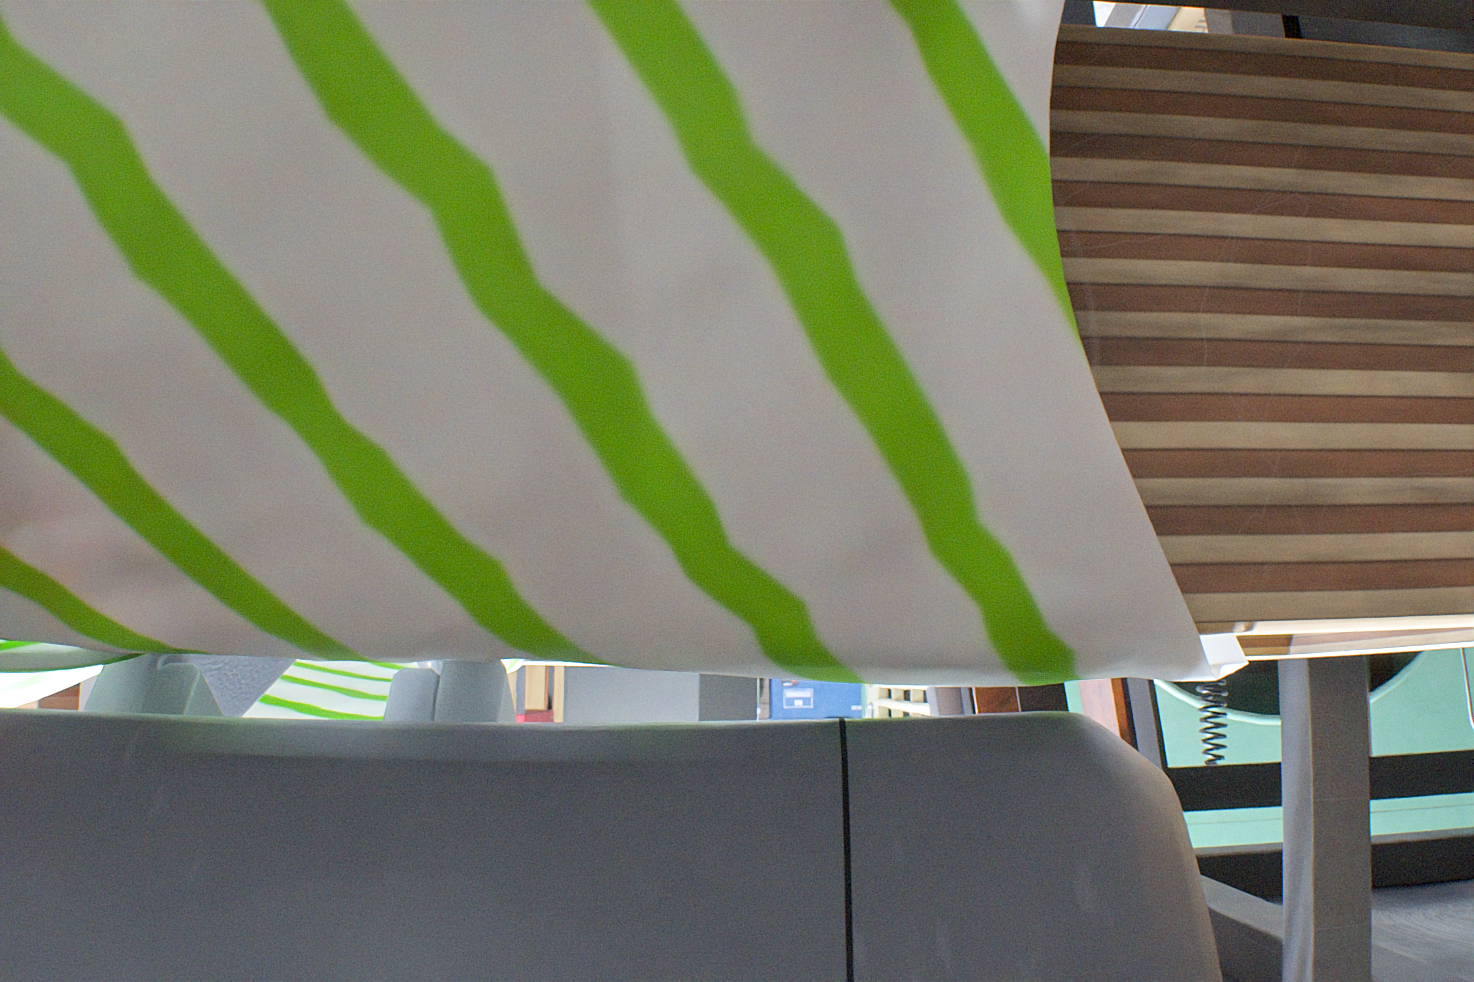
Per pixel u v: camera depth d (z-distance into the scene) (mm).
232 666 148
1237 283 121
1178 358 119
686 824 110
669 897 104
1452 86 125
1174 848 107
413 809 111
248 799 111
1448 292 120
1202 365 119
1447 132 124
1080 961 98
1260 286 120
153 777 112
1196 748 2042
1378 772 880
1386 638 316
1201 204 123
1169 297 120
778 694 5730
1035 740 118
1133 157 124
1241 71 126
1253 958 577
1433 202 122
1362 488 115
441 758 116
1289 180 123
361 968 97
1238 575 114
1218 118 125
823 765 116
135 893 102
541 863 106
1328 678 393
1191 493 116
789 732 120
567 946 100
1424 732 2030
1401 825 1994
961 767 115
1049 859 106
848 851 108
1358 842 380
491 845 108
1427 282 120
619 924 102
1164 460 117
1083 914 102
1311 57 126
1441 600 113
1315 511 115
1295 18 748
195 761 114
